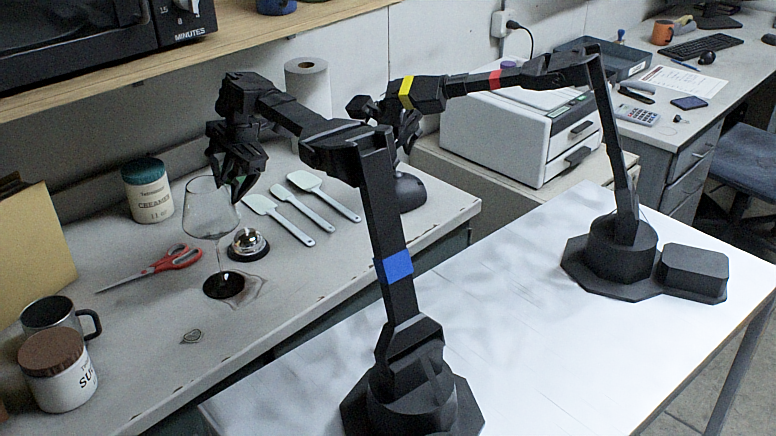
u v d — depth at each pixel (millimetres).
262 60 1653
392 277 833
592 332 1110
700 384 2198
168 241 1363
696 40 2837
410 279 856
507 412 971
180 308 1189
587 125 1979
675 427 2054
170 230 1396
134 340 1122
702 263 1179
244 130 1082
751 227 2960
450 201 1483
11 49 905
